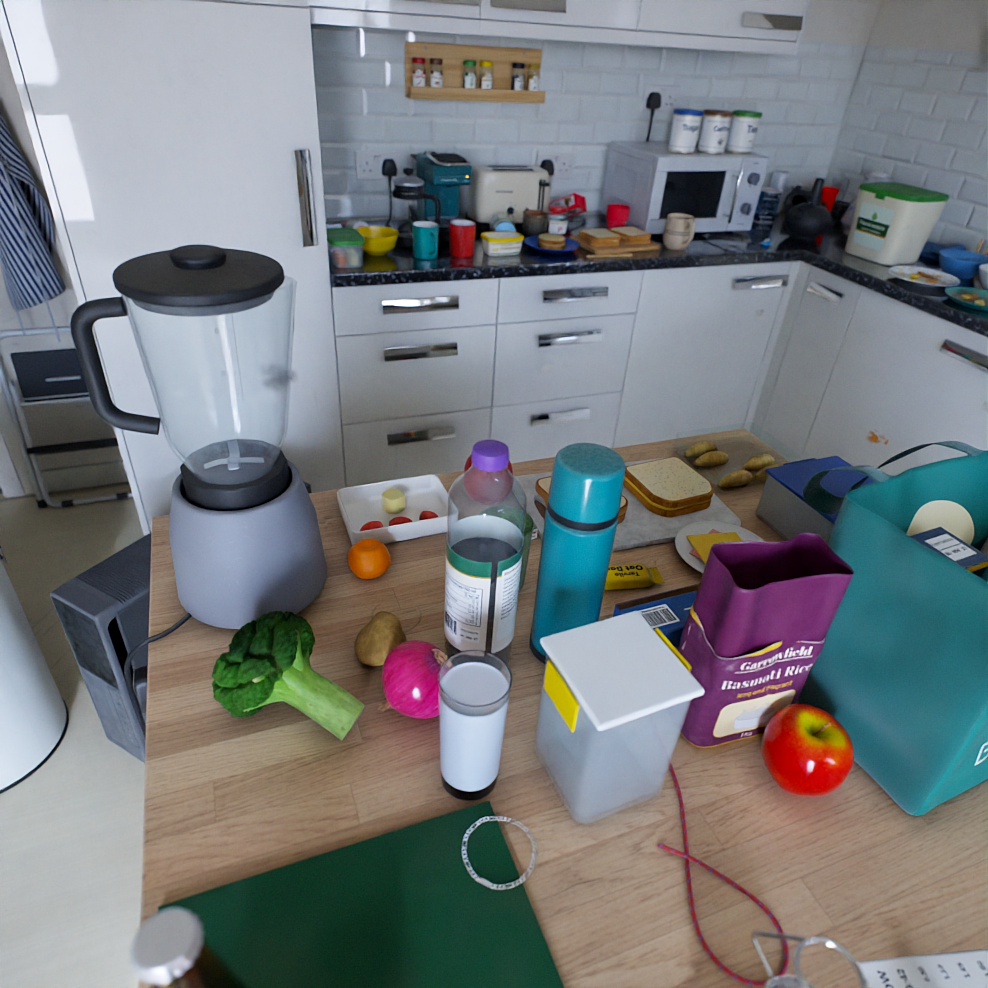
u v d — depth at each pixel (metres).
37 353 2.265
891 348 2.187
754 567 0.657
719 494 1.094
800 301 2.498
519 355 2.264
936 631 0.591
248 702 0.642
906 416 2.175
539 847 0.607
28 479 2.482
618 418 2.561
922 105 2.561
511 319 2.183
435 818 0.619
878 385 2.251
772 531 1.020
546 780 0.661
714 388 2.651
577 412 2.446
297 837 0.602
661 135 2.628
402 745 0.683
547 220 2.294
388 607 0.841
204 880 0.568
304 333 1.973
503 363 2.259
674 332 2.438
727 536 0.974
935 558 0.583
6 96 1.914
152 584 0.850
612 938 0.550
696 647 0.662
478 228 2.354
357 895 0.561
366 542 0.878
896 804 0.663
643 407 2.576
